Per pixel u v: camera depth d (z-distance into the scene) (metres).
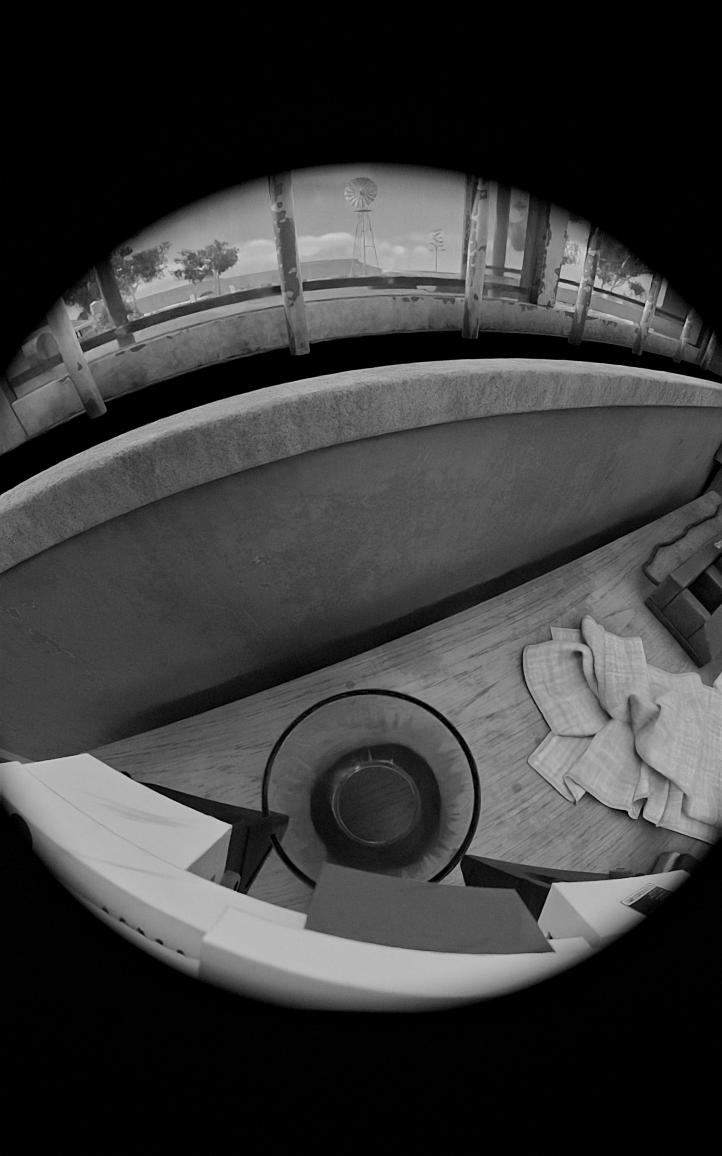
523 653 0.279
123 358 0.159
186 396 0.145
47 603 0.158
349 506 0.216
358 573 0.272
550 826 0.192
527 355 0.185
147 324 0.160
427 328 0.230
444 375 0.147
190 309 0.166
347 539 0.238
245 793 0.216
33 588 0.146
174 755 0.232
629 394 0.203
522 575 0.416
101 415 0.150
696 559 0.280
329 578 0.262
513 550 0.355
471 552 0.321
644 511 0.465
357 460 0.192
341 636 0.335
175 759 0.230
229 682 0.312
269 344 0.198
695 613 0.249
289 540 0.216
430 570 0.314
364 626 0.339
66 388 0.151
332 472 0.191
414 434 0.194
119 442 0.116
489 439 0.220
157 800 0.054
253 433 0.132
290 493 0.190
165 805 0.054
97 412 0.135
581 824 0.189
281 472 0.177
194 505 0.167
